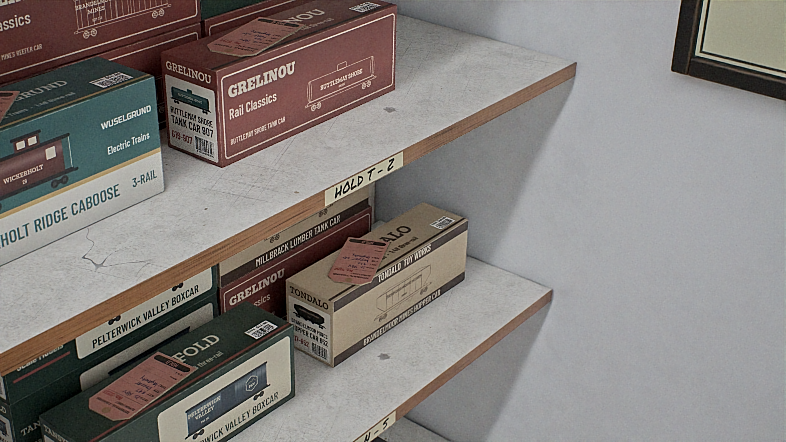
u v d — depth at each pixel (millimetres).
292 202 1106
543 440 1792
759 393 1500
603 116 1497
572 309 1654
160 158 1101
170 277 992
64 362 1250
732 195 1418
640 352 1603
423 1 1620
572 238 1605
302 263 1552
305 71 1229
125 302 957
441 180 1726
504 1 1530
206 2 1252
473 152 1664
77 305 931
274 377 1364
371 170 1186
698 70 1360
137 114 1058
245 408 1338
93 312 931
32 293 946
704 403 1564
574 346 1678
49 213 1009
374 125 1281
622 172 1510
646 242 1527
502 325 1567
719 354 1518
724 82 1345
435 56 1491
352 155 1207
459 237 1620
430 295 1607
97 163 1037
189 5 1230
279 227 1093
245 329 1349
